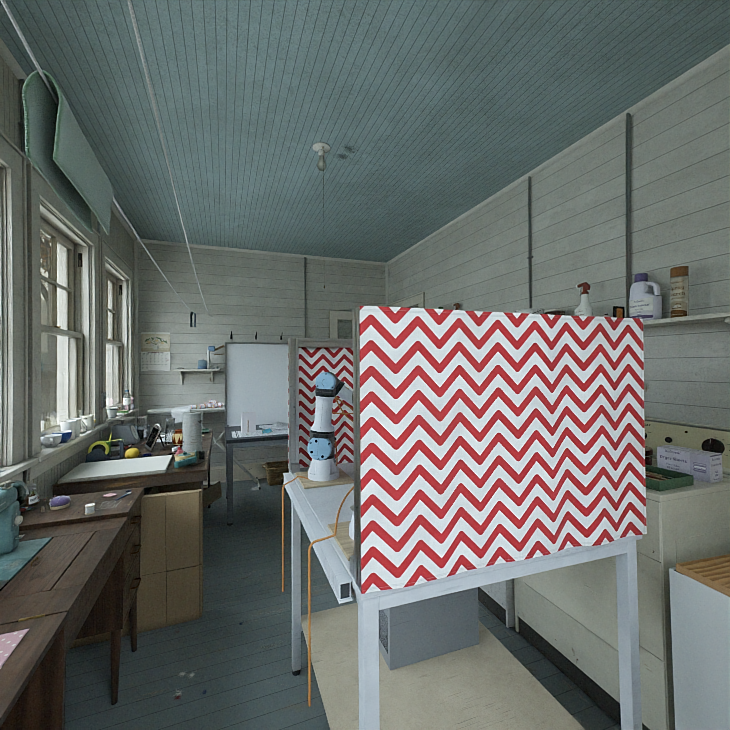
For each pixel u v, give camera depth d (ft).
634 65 5.926
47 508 5.333
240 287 14.896
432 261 13.414
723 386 5.695
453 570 2.798
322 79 6.109
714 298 5.793
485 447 2.917
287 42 5.423
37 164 2.072
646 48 5.620
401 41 5.417
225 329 14.690
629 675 3.497
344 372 5.999
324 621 5.526
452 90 6.374
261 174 9.090
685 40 5.505
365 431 2.591
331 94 6.441
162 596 6.480
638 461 3.459
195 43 5.446
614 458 3.357
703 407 5.924
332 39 5.376
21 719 3.136
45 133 2.237
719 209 5.743
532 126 7.357
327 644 5.079
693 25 5.271
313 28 5.205
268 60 5.735
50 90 2.120
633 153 6.912
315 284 15.934
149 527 6.260
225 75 6.027
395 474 2.641
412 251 14.822
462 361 2.852
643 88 6.417
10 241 5.623
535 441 3.060
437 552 2.745
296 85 6.236
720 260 5.727
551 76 6.106
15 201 5.737
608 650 4.768
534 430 3.058
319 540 3.294
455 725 3.961
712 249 5.818
